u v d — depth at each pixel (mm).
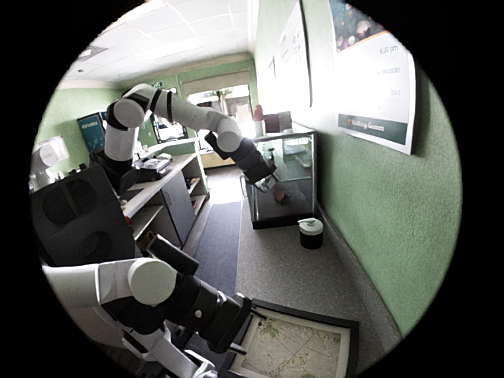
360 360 371
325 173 782
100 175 430
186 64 4371
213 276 1819
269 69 1903
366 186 477
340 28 418
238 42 3455
